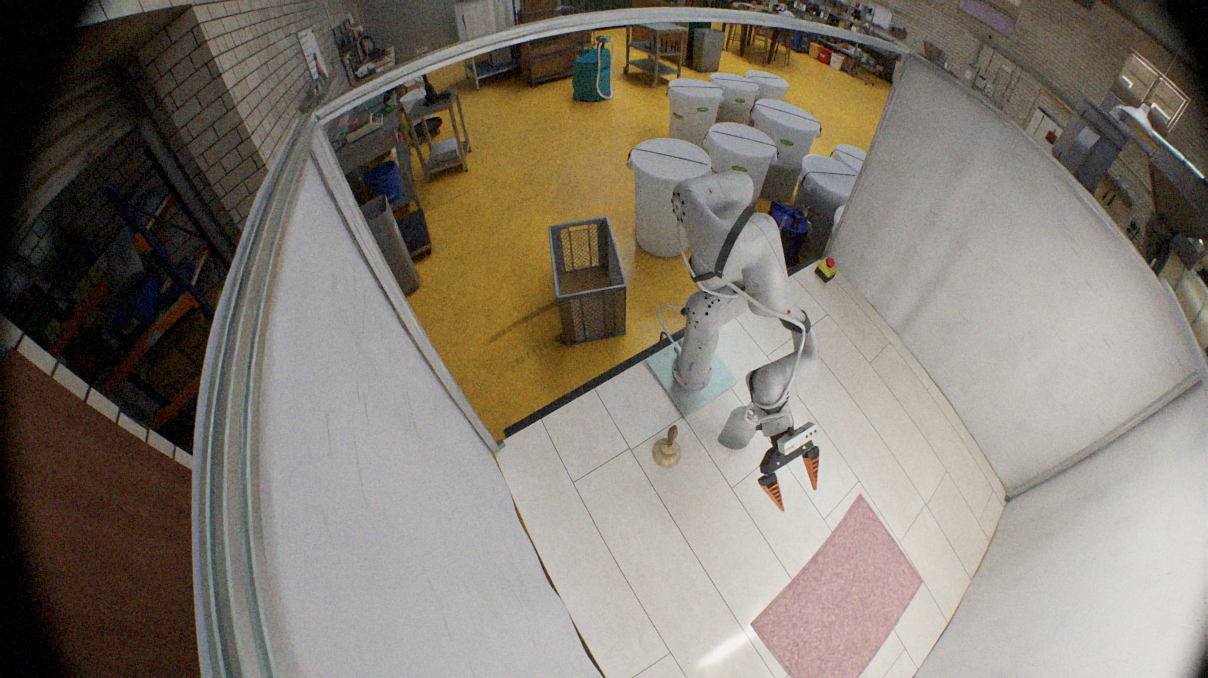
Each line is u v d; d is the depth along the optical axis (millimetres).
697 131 3205
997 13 3503
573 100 4269
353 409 255
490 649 285
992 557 752
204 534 61
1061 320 584
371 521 210
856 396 1114
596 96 4150
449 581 285
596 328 2356
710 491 969
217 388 89
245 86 909
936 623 722
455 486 476
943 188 833
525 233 2820
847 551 865
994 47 3973
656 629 792
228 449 78
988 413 936
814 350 665
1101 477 440
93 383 663
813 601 804
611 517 933
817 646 742
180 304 933
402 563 220
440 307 2443
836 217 2007
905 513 908
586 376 2185
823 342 1221
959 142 708
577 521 926
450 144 3246
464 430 732
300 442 162
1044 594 430
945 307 1001
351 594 142
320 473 172
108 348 797
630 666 744
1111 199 2891
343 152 2121
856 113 4904
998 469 928
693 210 607
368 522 205
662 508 947
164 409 1072
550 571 858
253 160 1077
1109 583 255
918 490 941
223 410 84
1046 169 486
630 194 3087
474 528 475
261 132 1099
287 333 180
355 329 328
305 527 132
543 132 3756
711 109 3028
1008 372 818
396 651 153
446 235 2842
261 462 118
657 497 961
